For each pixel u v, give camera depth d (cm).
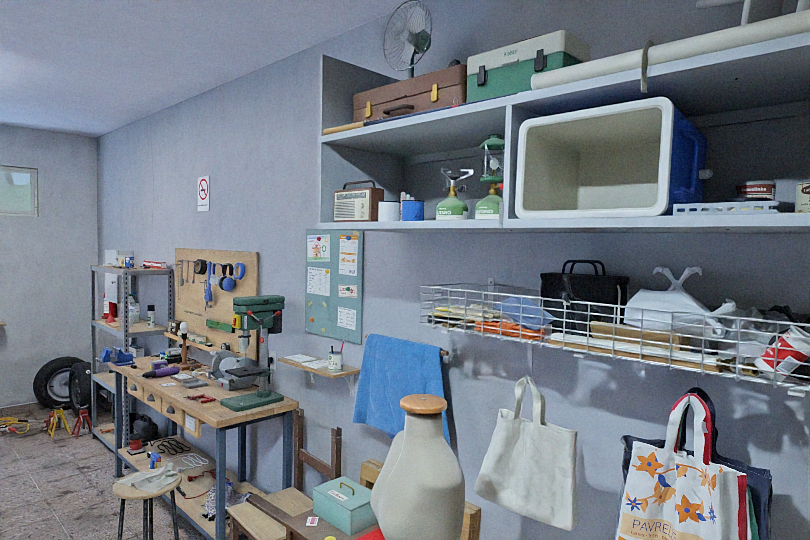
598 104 146.1
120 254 497.7
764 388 147.7
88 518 343.3
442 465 133.8
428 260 236.3
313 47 293.6
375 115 204.1
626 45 172.4
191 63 328.3
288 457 311.7
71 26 274.8
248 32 277.3
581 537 187.5
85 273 579.7
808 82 123.2
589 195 164.7
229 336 365.4
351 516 218.9
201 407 296.1
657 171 150.5
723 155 153.5
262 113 333.5
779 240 144.4
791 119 141.9
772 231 132.6
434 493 129.3
